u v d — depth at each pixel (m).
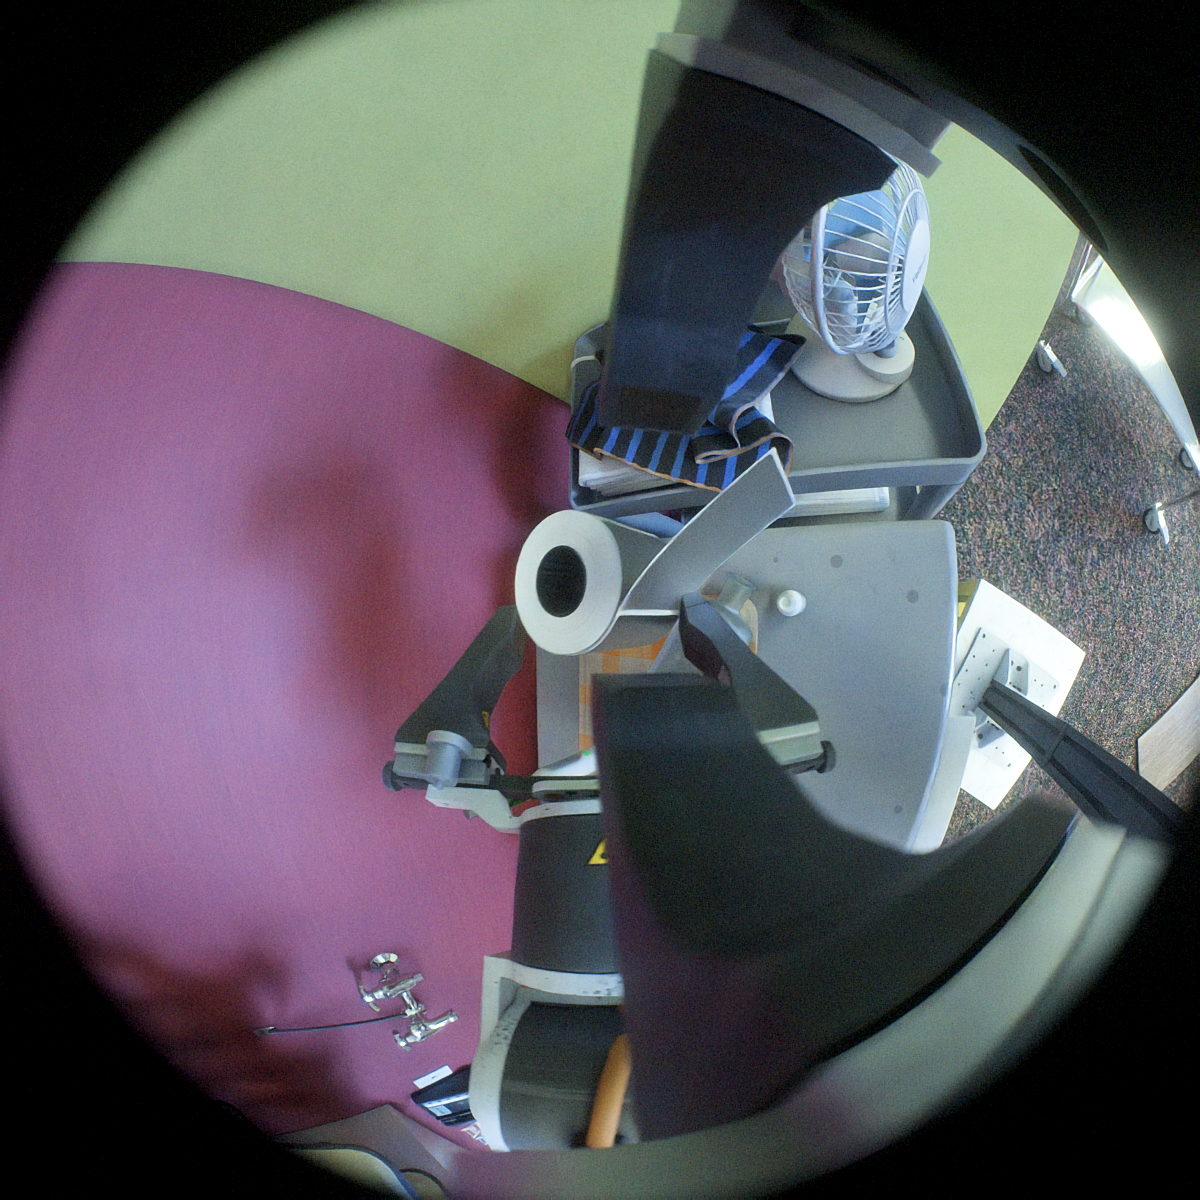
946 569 0.211
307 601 0.367
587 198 0.242
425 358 0.476
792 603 0.255
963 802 0.620
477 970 0.484
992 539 0.638
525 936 0.066
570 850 0.080
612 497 0.503
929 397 0.235
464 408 0.545
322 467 0.373
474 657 0.155
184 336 0.172
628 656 0.417
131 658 0.171
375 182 0.166
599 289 0.402
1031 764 0.471
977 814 0.573
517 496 0.644
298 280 0.265
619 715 0.055
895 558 0.242
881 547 0.250
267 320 0.264
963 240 0.131
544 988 0.052
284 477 0.333
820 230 0.110
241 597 0.296
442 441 0.518
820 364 0.293
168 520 0.213
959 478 0.222
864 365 0.254
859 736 0.254
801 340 0.293
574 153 0.179
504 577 0.623
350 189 0.162
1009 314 0.183
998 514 0.618
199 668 0.246
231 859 0.222
